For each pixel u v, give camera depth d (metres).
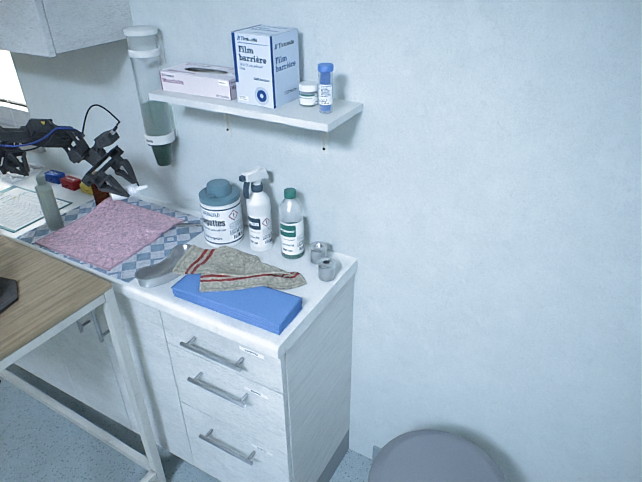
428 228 1.332
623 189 1.057
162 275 1.376
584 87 1.006
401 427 1.752
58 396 2.194
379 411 1.770
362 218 1.422
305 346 1.347
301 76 1.309
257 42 1.160
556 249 1.187
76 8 1.341
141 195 1.862
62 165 2.032
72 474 1.881
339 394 1.695
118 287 1.412
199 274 1.379
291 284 1.385
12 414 2.115
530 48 1.021
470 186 1.220
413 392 1.643
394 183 1.319
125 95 1.665
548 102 1.050
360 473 1.872
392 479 1.247
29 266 1.416
